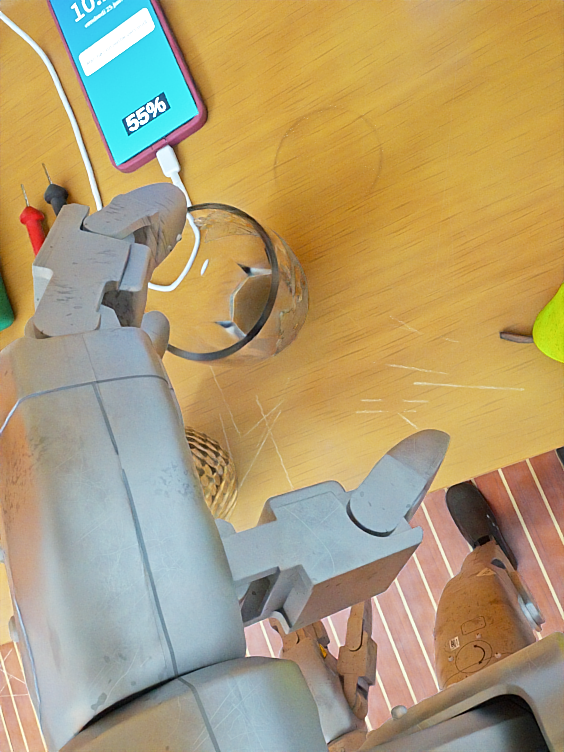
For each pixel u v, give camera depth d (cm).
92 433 11.2
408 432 32.5
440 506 118.4
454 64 32.4
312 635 54.5
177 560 10.8
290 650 48.1
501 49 31.7
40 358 12.0
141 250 16.7
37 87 41.1
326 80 34.7
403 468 16.5
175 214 19.4
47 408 11.2
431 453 17.5
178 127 36.5
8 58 42.0
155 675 9.8
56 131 40.5
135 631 10.0
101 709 9.6
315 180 34.6
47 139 40.7
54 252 15.1
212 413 36.1
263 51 36.0
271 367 35.0
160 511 10.9
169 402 12.5
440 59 32.7
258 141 35.8
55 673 9.9
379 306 33.2
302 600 13.9
